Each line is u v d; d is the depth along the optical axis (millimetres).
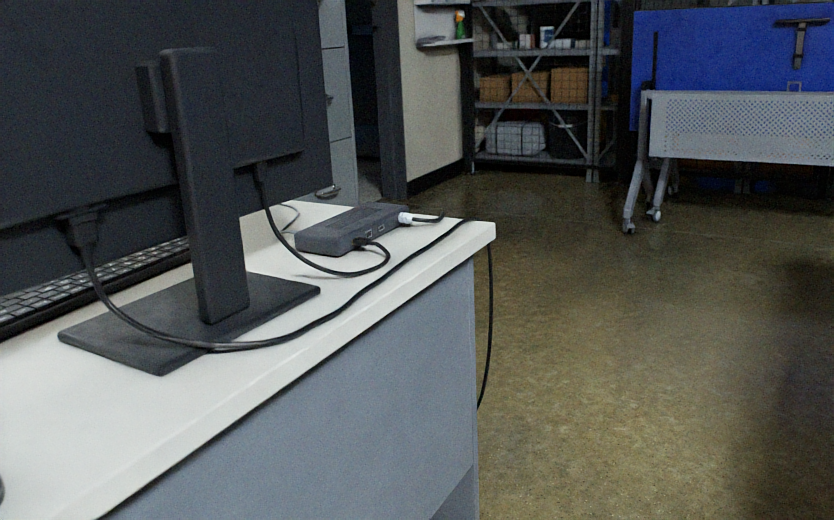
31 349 737
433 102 4494
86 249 662
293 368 700
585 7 5210
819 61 3119
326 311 800
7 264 617
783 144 3081
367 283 880
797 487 1583
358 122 5598
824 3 3040
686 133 3270
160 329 743
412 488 1031
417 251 970
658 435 1800
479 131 5162
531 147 4769
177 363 675
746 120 3127
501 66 5379
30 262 634
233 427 675
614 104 4355
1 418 605
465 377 1156
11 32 574
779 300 2587
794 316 2449
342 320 774
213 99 704
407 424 993
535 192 4327
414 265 937
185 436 582
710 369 2116
